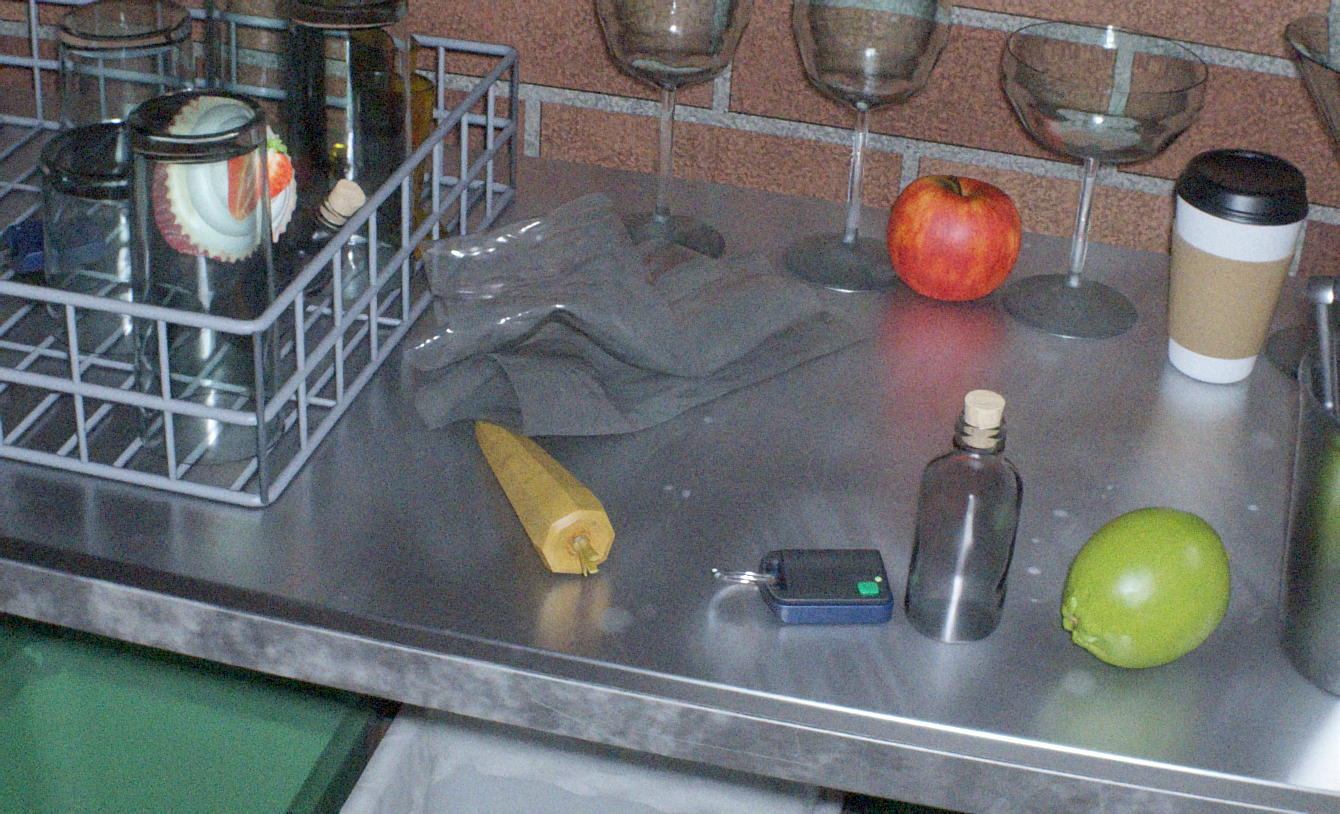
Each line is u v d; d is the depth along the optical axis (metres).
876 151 1.221
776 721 0.780
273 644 0.823
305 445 0.897
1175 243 0.989
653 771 1.337
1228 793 0.746
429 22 1.250
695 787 1.332
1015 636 0.815
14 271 1.038
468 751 1.362
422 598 0.816
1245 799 0.746
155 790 1.458
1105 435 0.959
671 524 0.873
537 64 1.247
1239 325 0.984
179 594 0.823
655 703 0.789
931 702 0.775
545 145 1.271
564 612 0.813
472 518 0.869
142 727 1.434
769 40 1.204
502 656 0.797
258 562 0.831
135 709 1.428
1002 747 0.760
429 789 1.355
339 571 0.829
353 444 0.915
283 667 0.827
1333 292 0.766
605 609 0.817
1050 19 1.156
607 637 0.801
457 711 0.815
